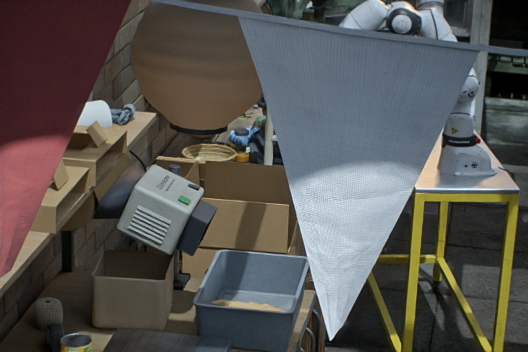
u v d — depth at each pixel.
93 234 4.603
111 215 3.651
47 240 3.049
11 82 0.910
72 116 0.900
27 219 0.926
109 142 3.464
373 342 5.846
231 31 1.010
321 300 0.913
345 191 0.889
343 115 0.879
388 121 0.872
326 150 0.887
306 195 0.899
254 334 3.640
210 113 1.031
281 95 0.887
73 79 0.897
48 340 3.595
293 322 3.730
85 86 0.895
